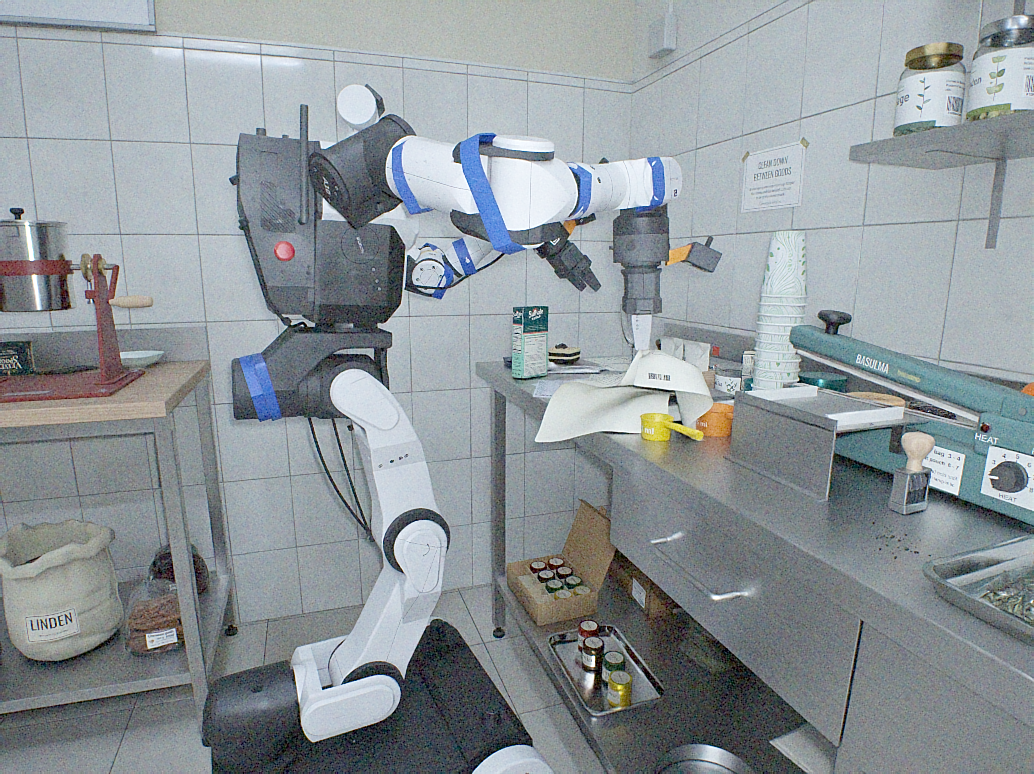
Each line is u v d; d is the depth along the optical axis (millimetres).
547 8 1873
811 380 1027
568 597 1615
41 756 1377
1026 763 408
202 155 1646
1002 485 611
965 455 666
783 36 1366
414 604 1233
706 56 1637
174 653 1454
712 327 1705
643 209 861
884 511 667
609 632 1559
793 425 742
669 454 876
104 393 1237
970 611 456
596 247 2099
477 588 2201
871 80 1159
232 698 1134
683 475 787
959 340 1036
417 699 1386
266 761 1157
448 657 1508
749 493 724
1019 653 410
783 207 1411
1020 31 799
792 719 1251
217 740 1116
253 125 1672
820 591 560
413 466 1201
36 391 1242
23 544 1451
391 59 1756
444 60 1803
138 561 1809
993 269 971
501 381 1496
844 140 1234
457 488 2113
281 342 1060
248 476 1868
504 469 1783
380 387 1112
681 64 1748
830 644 583
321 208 947
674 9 1757
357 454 1970
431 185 754
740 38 1503
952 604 472
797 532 615
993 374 983
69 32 1481
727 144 1586
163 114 1593
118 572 1795
